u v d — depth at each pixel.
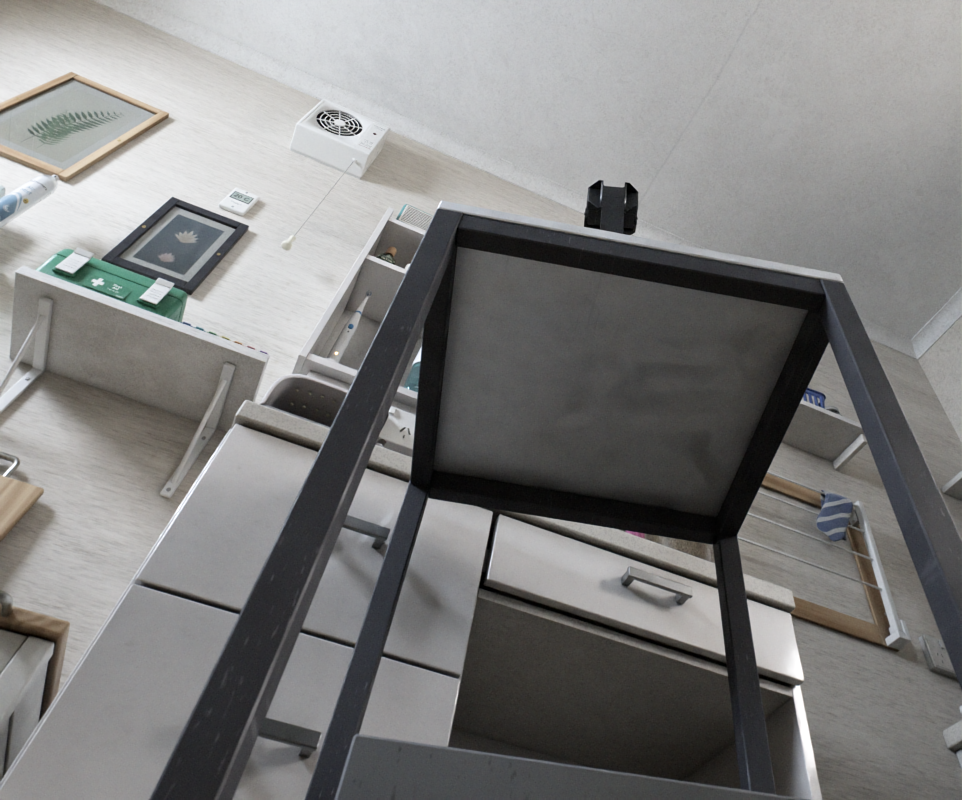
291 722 0.698
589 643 0.943
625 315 0.766
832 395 2.382
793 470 1.974
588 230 0.724
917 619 1.728
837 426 2.007
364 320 1.695
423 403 0.810
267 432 0.937
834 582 1.704
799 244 2.705
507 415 0.853
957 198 2.571
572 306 0.764
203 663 0.705
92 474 1.162
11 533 1.049
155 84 2.090
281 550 0.379
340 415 0.463
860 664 1.545
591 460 0.886
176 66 2.214
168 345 1.217
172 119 1.995
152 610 0.721
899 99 2.392
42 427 1.186
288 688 0.719
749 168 2.552
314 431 0.956
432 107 2.492
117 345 1.223
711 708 1.014
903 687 1.546
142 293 1.240
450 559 0.906
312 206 1.962
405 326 0.549
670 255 0.714
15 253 1.428
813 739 1.354
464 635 0.838
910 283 2.771
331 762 0.624
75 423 1.215
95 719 0.636
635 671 0.973
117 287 1.227
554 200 2.597
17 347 1.238
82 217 1.576
